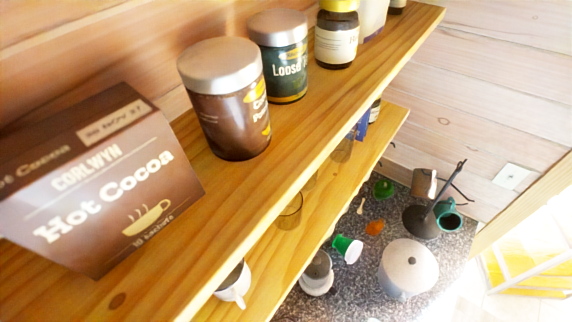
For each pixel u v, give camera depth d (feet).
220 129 0.946
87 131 0.639
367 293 2.955
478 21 2.258
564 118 2.327
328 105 1.316
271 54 1.116
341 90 1.395
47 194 0.571
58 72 0.852
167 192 0.837
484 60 2.417
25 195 0.539
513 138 2.701
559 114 2.331
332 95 1.369
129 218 0.769
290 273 1.799
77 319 0.730
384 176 4.009
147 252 0.853
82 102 0.717
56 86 0.863
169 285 0.784
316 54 1.481
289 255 1.881
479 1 2.168
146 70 1.088
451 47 2.512
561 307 5.306
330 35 1.341
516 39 2.181
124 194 0.717
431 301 2.875
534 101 2.384
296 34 1.079
